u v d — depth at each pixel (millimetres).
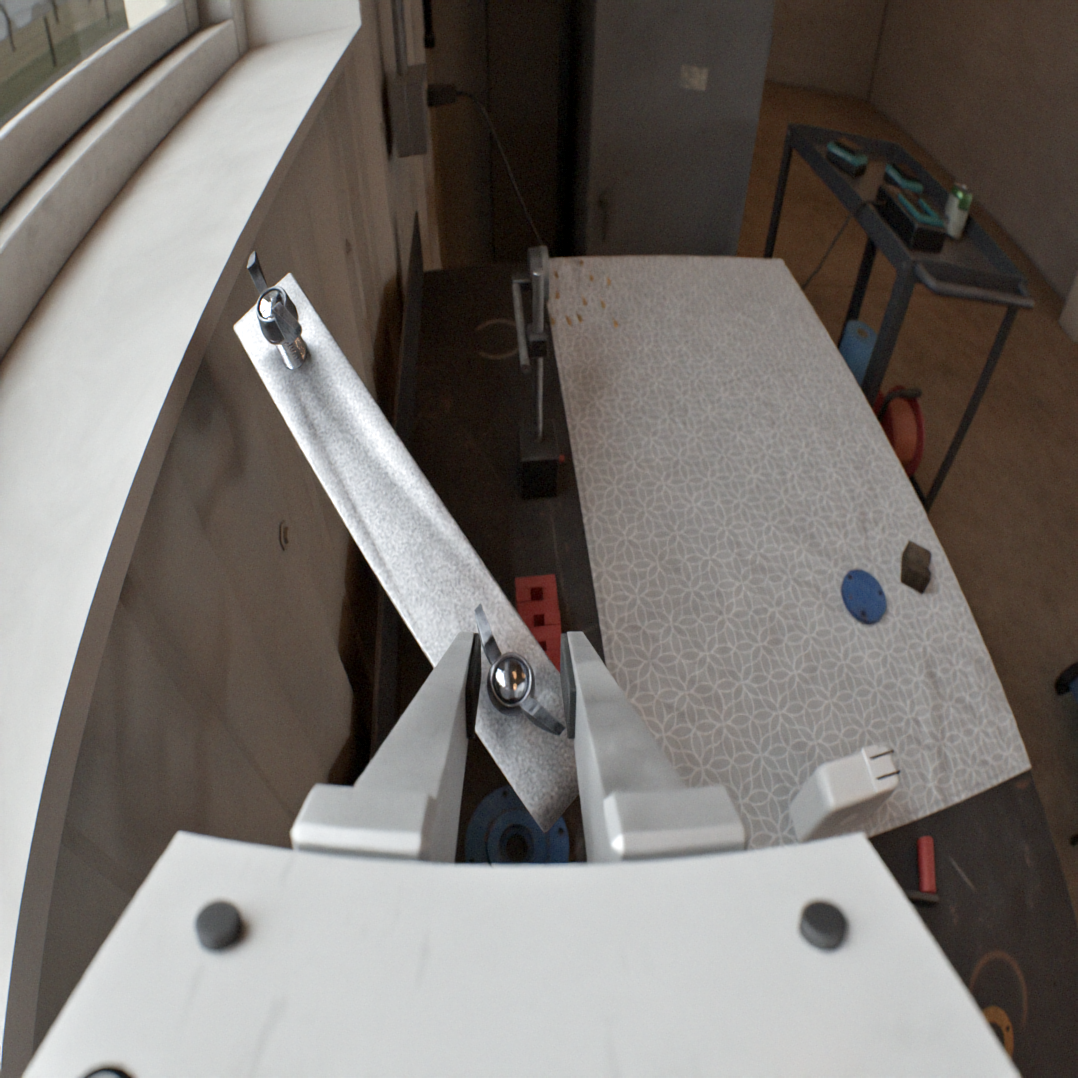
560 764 177
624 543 716
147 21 400
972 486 2004
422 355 923
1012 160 3303
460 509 747
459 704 131
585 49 1562
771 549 711
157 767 215
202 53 450
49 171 286
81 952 145
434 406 855
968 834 500
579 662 153
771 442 816
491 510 746
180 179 338
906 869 490
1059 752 1377
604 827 87
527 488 743
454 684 138
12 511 174
